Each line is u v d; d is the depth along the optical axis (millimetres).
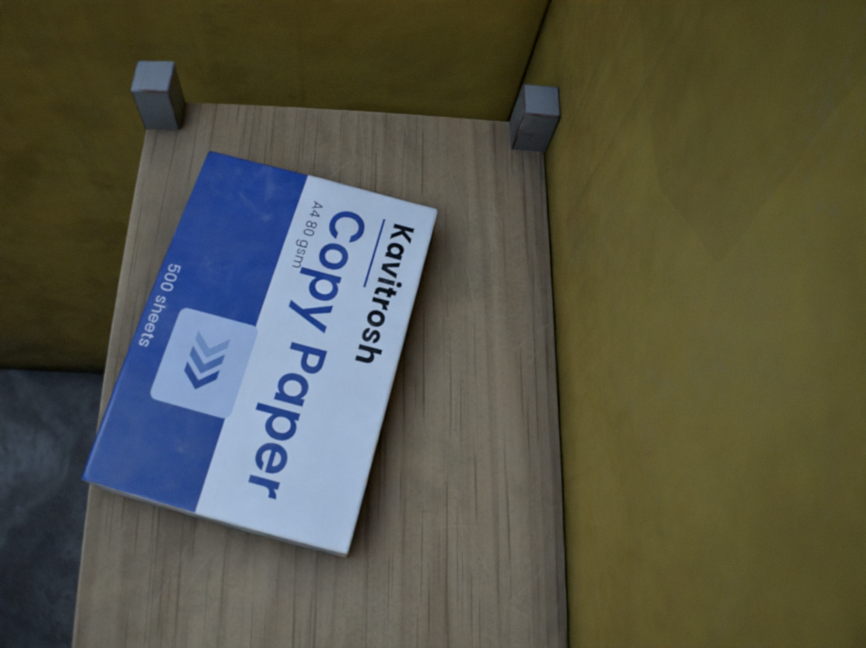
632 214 514
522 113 711
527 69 863
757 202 347
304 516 564
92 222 1196
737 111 367
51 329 1661
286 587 593
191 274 618
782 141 325
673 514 426
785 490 313
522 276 712
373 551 611
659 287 463
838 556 272
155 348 593
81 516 1853
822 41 293
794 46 315
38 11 751
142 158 707
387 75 872
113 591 574
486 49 829
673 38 448
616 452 526
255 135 730
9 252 1292
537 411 668
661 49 467
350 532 564
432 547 617
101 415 620
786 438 315
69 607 1774
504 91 899
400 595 601
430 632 594
